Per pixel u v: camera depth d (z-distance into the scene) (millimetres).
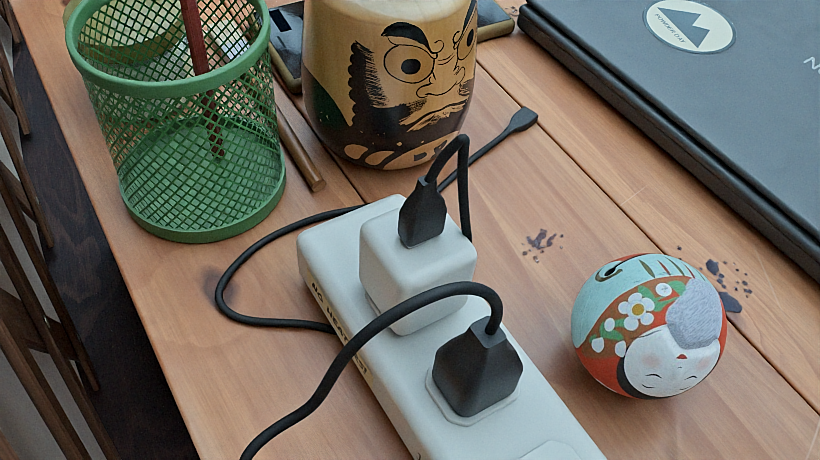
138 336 1175
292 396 300
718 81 409
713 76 412
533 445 259
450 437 259
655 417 304
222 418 292
